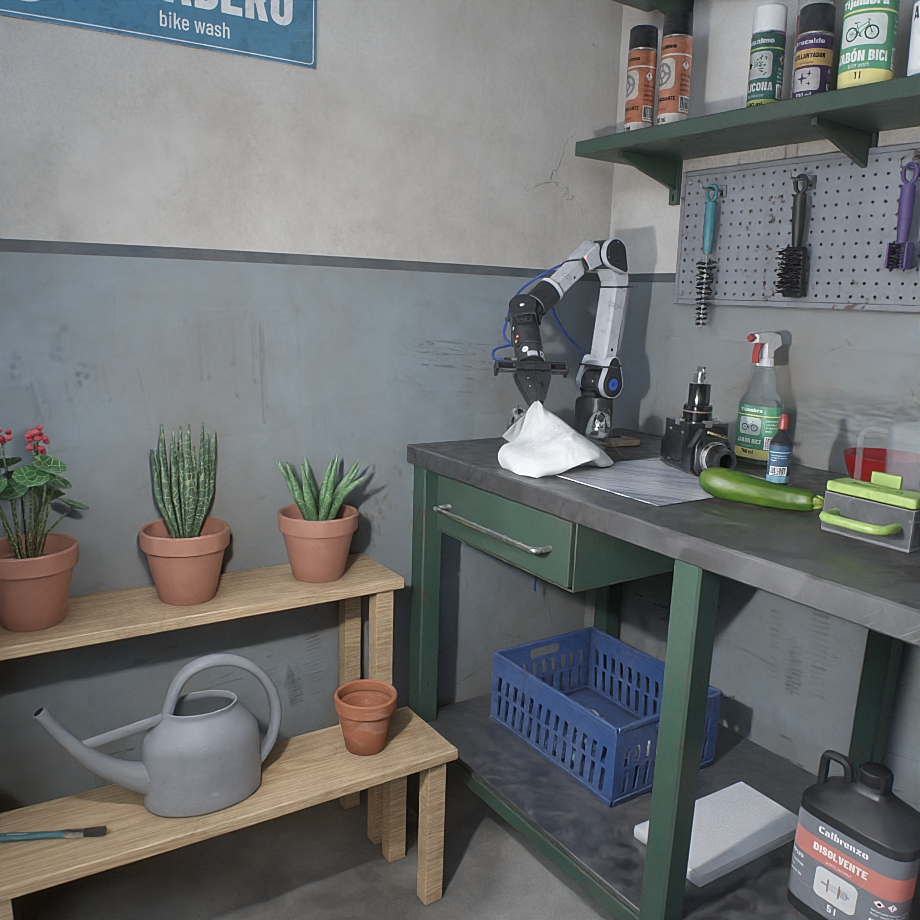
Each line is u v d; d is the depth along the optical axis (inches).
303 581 64.44
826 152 61.85
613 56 78.51
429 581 70.10
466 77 70.15
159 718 51.83
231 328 63.00
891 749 61.25
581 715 62.95
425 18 67.01
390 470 73.25
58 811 51.71
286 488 68.02
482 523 60.96
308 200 64.48
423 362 73.08
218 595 60.91
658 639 81.22
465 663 82.23
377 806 69.51
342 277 67.30
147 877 64.74
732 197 68.70
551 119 75.86
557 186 77.66
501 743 69.73
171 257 59.55
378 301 69.52
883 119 53.97
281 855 68.24
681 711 45.87
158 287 59.44
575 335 82.29
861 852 46.00
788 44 63.63
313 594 61.95
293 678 71.66
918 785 59.60
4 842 48.39
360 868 67.05
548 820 59.28
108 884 63.67
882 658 58.49
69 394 57.42
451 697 82.05
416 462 67.88
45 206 54.35
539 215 77.12
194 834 50.52
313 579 64.13
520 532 57.08
